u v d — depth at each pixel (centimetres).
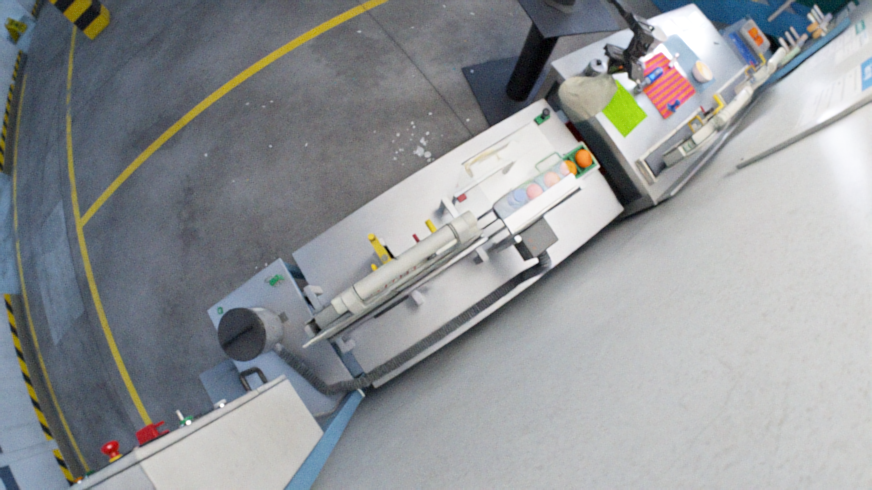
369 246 111.1
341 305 62.7
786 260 24.9
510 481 31.1
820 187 25.7
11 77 196.6
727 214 50.3
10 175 196.2
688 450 18.2
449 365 101.8
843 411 7.3
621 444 25.3
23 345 159.2
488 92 198.7
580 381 42.7
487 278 109.7
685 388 25.1
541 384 50.4
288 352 98.0
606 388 36.4
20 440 105.1
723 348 25.0
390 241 111.3
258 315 89.8
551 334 69.5
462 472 38.8
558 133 117.5
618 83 106.1
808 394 11.5
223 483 29.6
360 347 106.3
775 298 22.8
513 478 31.4
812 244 21.6
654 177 97.6
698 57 110.6
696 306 35.9
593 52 108.3
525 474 30.8
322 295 108.7
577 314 69.6
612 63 88.3
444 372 97.3
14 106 207.7
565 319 72.2
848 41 32.7
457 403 66.1
